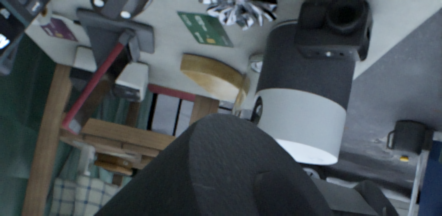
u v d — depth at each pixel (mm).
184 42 538
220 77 587
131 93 655
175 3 428
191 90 769
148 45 540
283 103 414
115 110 1755
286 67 417
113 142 819
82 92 481
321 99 416
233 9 402
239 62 578
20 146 925
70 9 479
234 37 494
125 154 914
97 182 708
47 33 572
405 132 2879
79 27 536
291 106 412
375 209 65
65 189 758
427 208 3050
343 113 444
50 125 767
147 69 652
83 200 714
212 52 557
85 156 838
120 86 638
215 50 548
